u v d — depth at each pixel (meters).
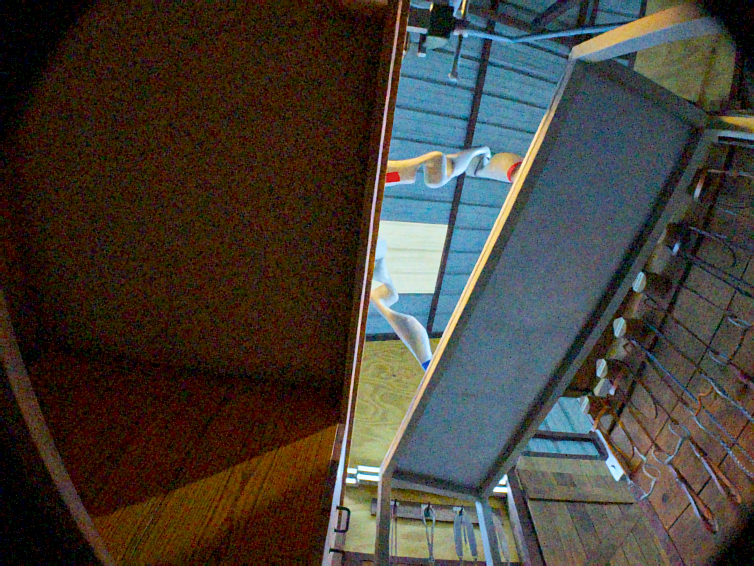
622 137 0.653
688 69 1.365
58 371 0.858
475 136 4.018
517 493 2.606
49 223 0.817
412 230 4.278
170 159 0.761
